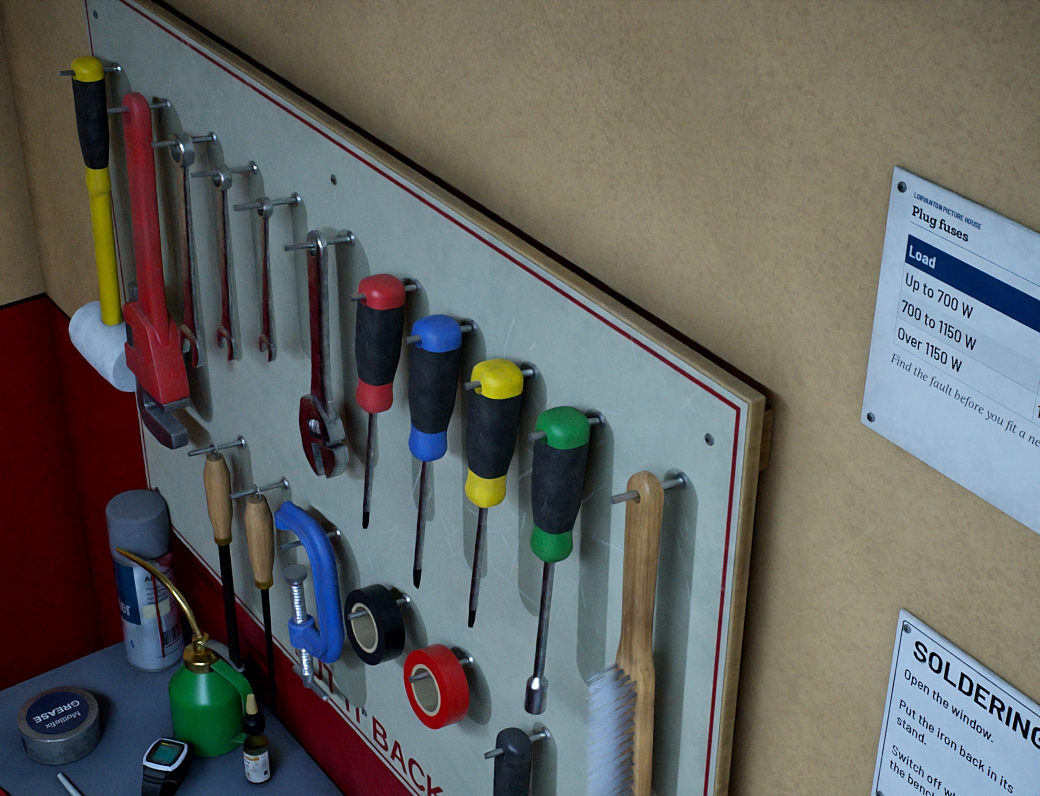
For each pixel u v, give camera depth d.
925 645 0.939
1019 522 0.857
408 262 1.229
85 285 1.934
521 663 1.280
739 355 1.000
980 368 0.841
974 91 0.794
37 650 2.300
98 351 1.662
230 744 1.798
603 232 1.073
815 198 0.905
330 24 1.278
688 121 0.971
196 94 1.442
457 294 1.186
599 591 1.154
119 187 1.660
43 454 2.168
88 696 1.823
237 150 1.410
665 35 0.964
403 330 1.268
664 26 0.962
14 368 2.090
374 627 1.422
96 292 1.910
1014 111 0.779
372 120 1.271
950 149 0.817
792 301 0.946
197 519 1.777
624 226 1.053
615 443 1.081
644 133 1.008
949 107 0.810
